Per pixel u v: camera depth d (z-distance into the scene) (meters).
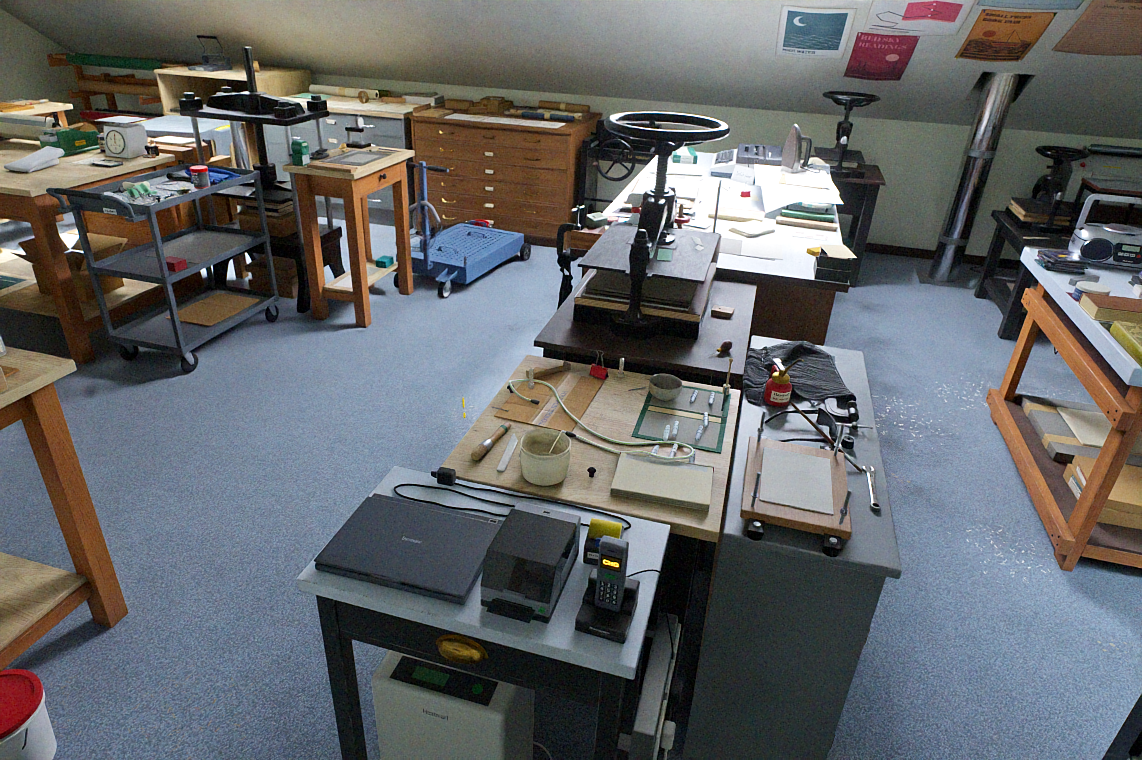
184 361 3.506
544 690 1.314
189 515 2.623
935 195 5.432
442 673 1.518
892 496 2.894
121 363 3.617
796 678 1.641
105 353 3.704
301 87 6.196
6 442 2.979
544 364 2.139
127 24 6.143
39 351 3.695
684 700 2.018
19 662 2.040
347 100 5.880
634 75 5.371
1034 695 2.079
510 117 5.416
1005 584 2.476
